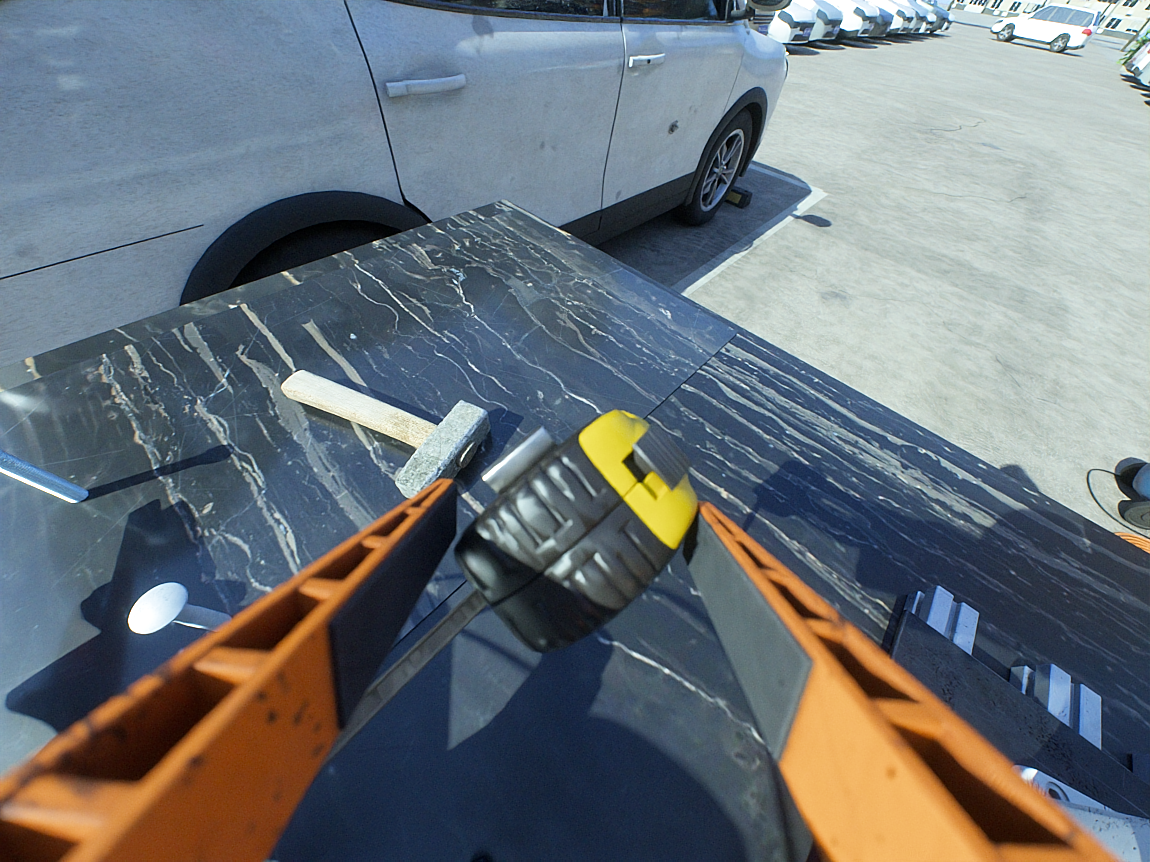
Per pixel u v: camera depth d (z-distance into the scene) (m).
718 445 0.511
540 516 0.080
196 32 0.646
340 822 0.271
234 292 0.622
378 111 0.905
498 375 0.552
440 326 0.608
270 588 0.357
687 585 0.395
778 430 0.537
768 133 4.426
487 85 1.053
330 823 0.270
